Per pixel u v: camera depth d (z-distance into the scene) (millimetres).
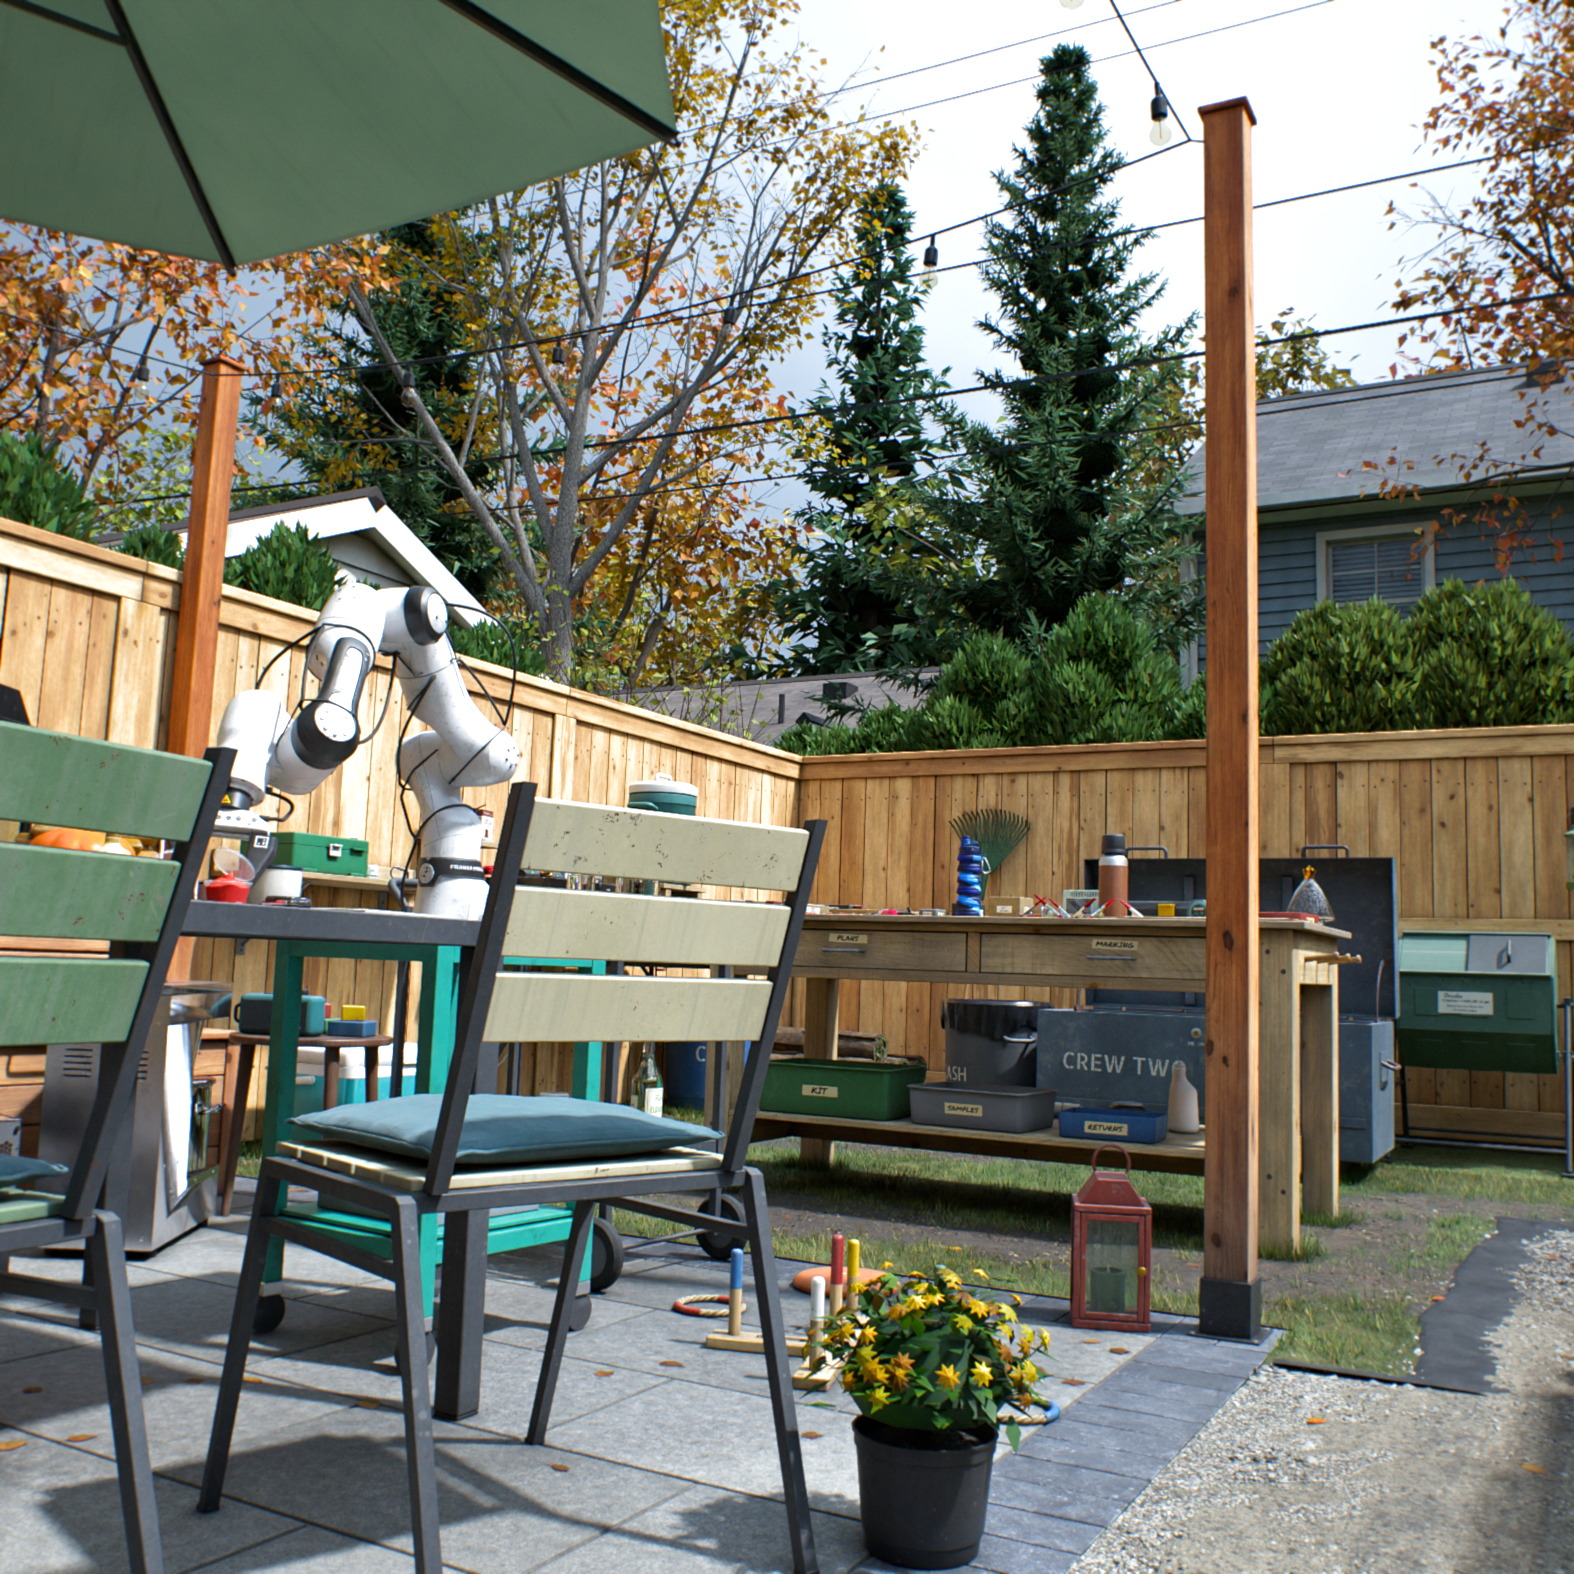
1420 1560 1750
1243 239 3102
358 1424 2132
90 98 2671
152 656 4599
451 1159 1511
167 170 2855
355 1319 2746
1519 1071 5849
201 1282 2990
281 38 2502
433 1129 1610
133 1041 1290
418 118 2613
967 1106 4201
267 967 4989
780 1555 1715
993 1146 4463
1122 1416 2314
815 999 5149
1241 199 3114
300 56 2531
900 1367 1659
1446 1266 3632
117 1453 1280
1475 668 7472
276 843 2171
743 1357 2593
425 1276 2420
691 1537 1759
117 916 1239
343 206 2856
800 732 9774
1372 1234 4093
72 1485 1833
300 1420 2138
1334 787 6922
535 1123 1661
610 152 2619
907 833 7970
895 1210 4248
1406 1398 2453
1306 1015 4350
